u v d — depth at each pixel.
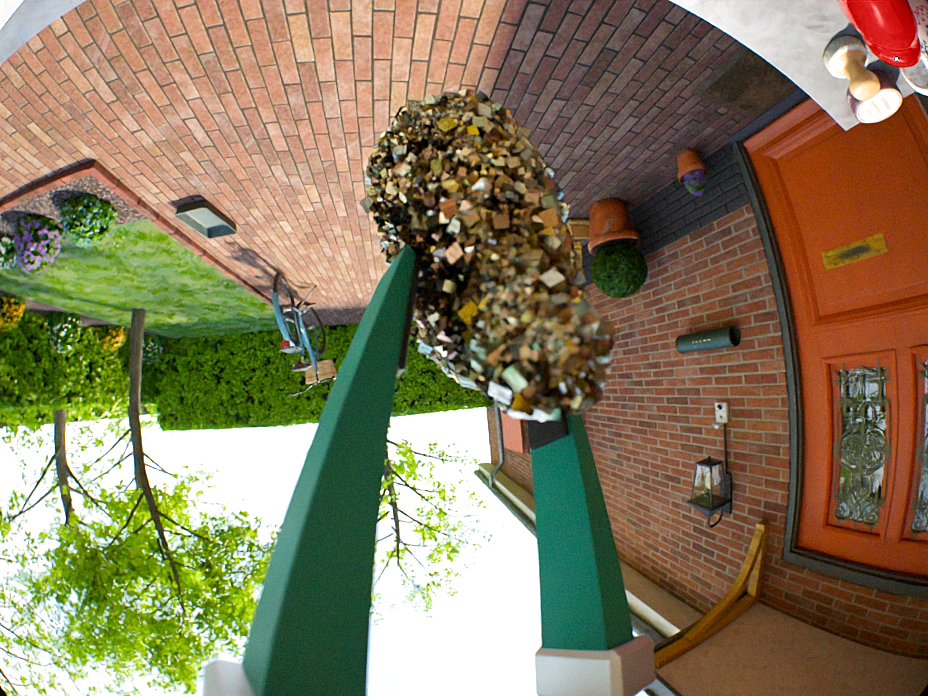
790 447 1.260
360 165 1.590
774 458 1.338
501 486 5.403
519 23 0.860
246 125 1.138
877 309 0.847
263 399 5.398
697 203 1.746
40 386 2.305
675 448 2.082
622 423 2.679
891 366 0.787
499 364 0.053
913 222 0.609
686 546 1.907
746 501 1.486
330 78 1.010
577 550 0.061
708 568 1.683
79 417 9.712
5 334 1.778
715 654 1.026
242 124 1.123
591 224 2.240
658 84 1.103
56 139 0.704
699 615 1.646
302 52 0.865
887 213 0.729
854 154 0.812
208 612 2.179
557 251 0.061
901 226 0.674
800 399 1.243
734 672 0.861
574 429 0.077
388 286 0.062
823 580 0.903
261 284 3.170
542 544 0.069
